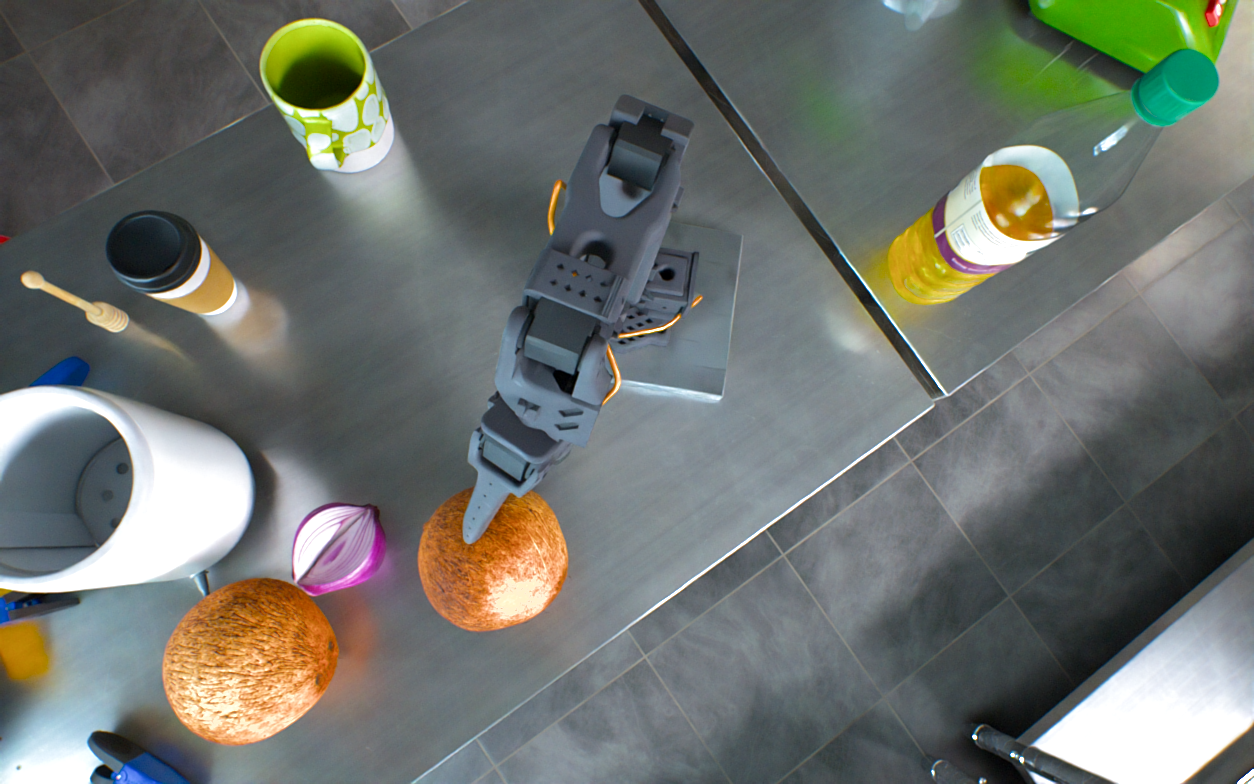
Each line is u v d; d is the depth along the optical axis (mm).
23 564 456
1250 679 1314
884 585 1477
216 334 638
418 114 688
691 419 669
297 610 533
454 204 678
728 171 711
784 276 700
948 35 761
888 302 707
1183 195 759
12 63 1465
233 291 633
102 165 1451
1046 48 770
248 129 669
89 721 580
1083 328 1612
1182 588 1540
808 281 702
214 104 1494
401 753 600
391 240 667
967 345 708
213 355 635
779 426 676
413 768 599
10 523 475
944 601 1484
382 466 634
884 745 1427
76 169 1445
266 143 669
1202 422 1606
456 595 519
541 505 562
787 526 1476
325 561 574
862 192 722
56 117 1457
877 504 1502
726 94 725
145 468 448
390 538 626
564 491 647
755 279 696
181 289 556
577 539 641
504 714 613
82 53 1482
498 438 424
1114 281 1638
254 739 519
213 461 534
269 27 1532
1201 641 1316
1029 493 1539
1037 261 730
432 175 680
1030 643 1488
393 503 630
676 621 1424
